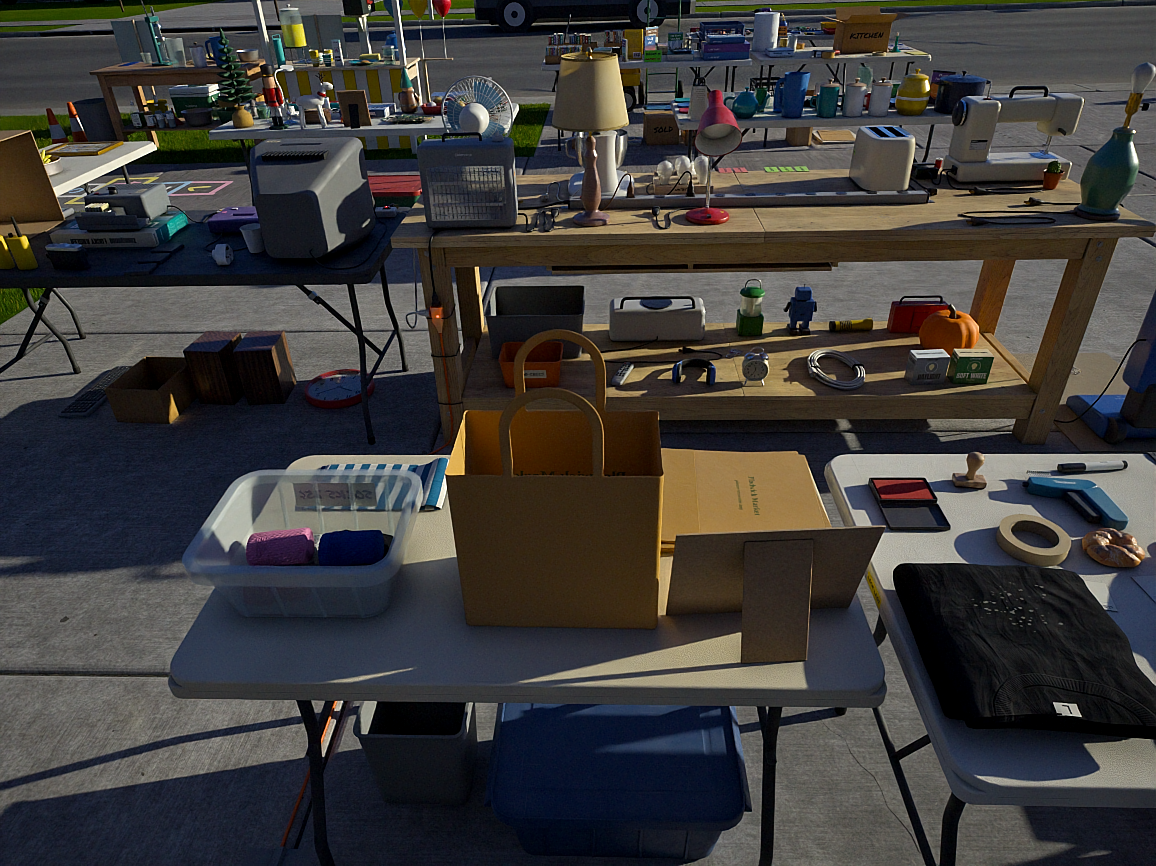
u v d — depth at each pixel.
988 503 1.477
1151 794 0.988
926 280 4.329
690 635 1.220
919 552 1.367
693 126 4.558
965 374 2.886
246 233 2.756
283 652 1.214
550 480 1.085
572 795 1.563
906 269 4.476
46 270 2.714
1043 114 2.754
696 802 1.542
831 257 2.584
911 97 4.458
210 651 1.220
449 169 2.463
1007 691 1.041
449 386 2.896
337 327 4.018
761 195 2.706
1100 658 1.078
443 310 2.730
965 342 2.996
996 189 2.799
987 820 1.713
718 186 2.940
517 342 3.040
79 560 2.531
